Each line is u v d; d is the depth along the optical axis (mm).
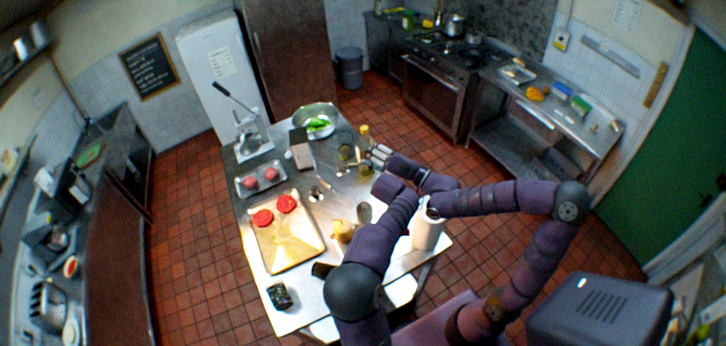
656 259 1337
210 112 2476
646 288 131
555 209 462
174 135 3010
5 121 746
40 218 866
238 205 1273
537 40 1921
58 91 1564
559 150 2213
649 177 1345
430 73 2355
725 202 599
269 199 1269
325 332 1466
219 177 2650
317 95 2827
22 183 920
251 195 1292
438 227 919
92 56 1789
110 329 1002
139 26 1956
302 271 1037
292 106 2765
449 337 726
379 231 482
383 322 413
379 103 3285
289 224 1184
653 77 1058
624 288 153
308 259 1071
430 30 2656
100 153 1739
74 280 939
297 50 2369
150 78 2384
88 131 2059
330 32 3206
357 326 387
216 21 2038
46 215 902
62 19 1279
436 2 2805
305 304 945
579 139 1428
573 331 154
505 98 2544
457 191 667
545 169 1986
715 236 636
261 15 1974
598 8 1239
